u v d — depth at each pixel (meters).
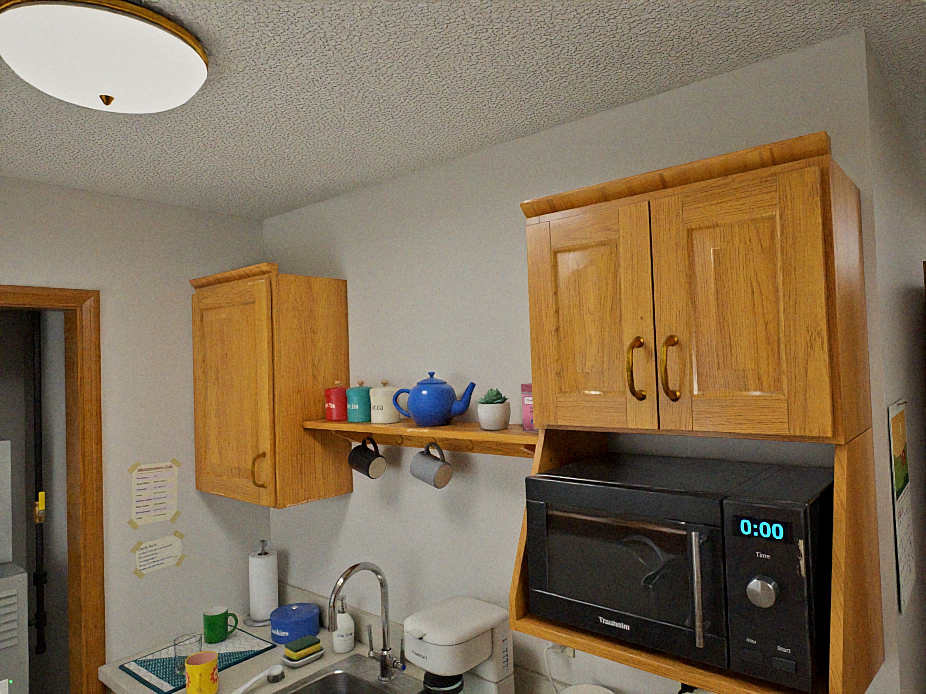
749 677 0.947
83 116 1.429
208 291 2.138
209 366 2.135
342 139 1.630
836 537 0.902
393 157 1.785
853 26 1.146
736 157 1.006
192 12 1.029
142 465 2.091
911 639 1.285
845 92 1.175
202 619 2.224
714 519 0.954
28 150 1.632
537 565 1.166
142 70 1.043
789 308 0.954
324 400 2.041
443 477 1.688
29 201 1.878
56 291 1.908
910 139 1.782
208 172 1.864
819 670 0.905
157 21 1.009
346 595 2.140
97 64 1.012
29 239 1.874
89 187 1.973
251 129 1.540
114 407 2.033
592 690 1.454
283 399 1.924
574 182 1.556
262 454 1.900
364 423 1.836
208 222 2.309
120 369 2.053
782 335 0.962
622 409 1.135
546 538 1.155
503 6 1.043
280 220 2.403
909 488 1.331
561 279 1.228
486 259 1.740
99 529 1.969
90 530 1.954
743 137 1.294
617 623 1.060
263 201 2.208
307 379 1.995
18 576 1.953
